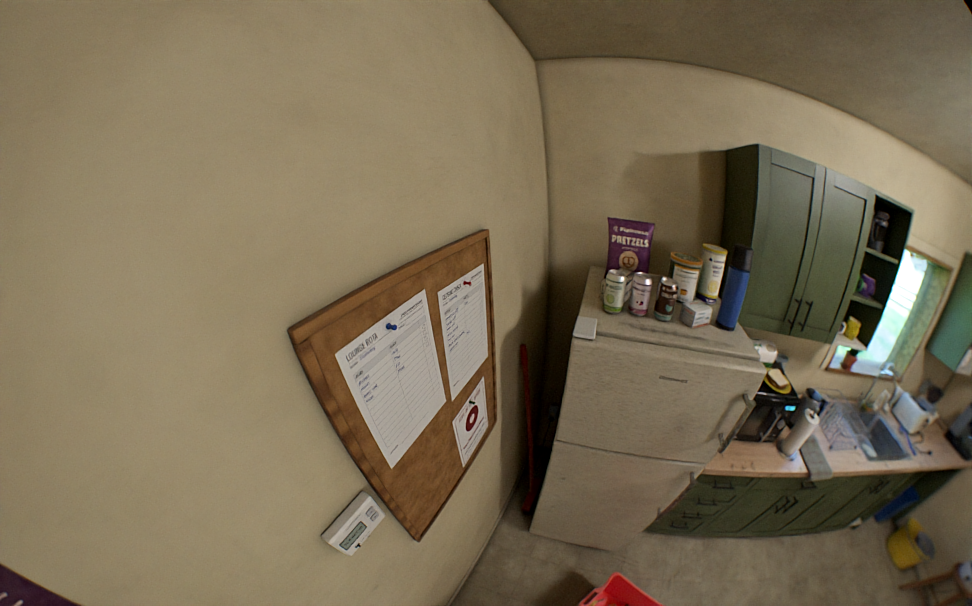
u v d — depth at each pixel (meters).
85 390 0.054
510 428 1.167
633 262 0.891
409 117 0.343
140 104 0.056
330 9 0.156
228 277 0.179
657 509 0.757
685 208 0.901
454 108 0.437
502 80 0.606
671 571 0.811
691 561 0.805
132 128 0.059
